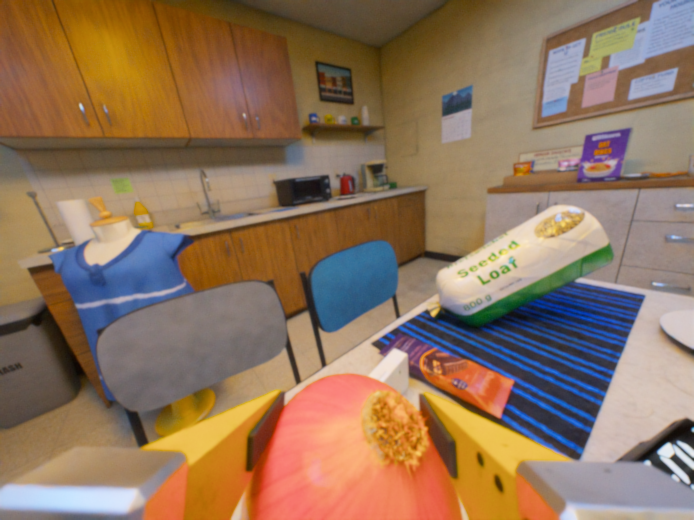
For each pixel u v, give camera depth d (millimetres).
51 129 1220
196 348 650
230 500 59
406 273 2689
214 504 53
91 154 1535
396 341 469
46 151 1421
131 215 1704
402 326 540
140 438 623
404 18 2313
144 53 1380
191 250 1456
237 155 2060
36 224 1446
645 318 478
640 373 364
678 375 354
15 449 1181
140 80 1389
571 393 343
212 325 663
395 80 2750
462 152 2409
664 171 1514
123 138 1402
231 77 1665
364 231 2331
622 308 509
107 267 886
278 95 1880
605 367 377
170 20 1424
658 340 421
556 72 1744
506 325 501
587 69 1629
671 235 1308
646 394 333
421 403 93
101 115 1318
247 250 1664
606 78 1577
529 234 449
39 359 1308
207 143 1796
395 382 353
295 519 64
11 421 1299
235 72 1674
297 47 2218
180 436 57
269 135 1890
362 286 925
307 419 83
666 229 1315
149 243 971
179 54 1475
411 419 79
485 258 473
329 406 86
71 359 1516
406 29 2494
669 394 329
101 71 1291
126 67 1346
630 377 360
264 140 1939
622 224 1435
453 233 2724
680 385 339
